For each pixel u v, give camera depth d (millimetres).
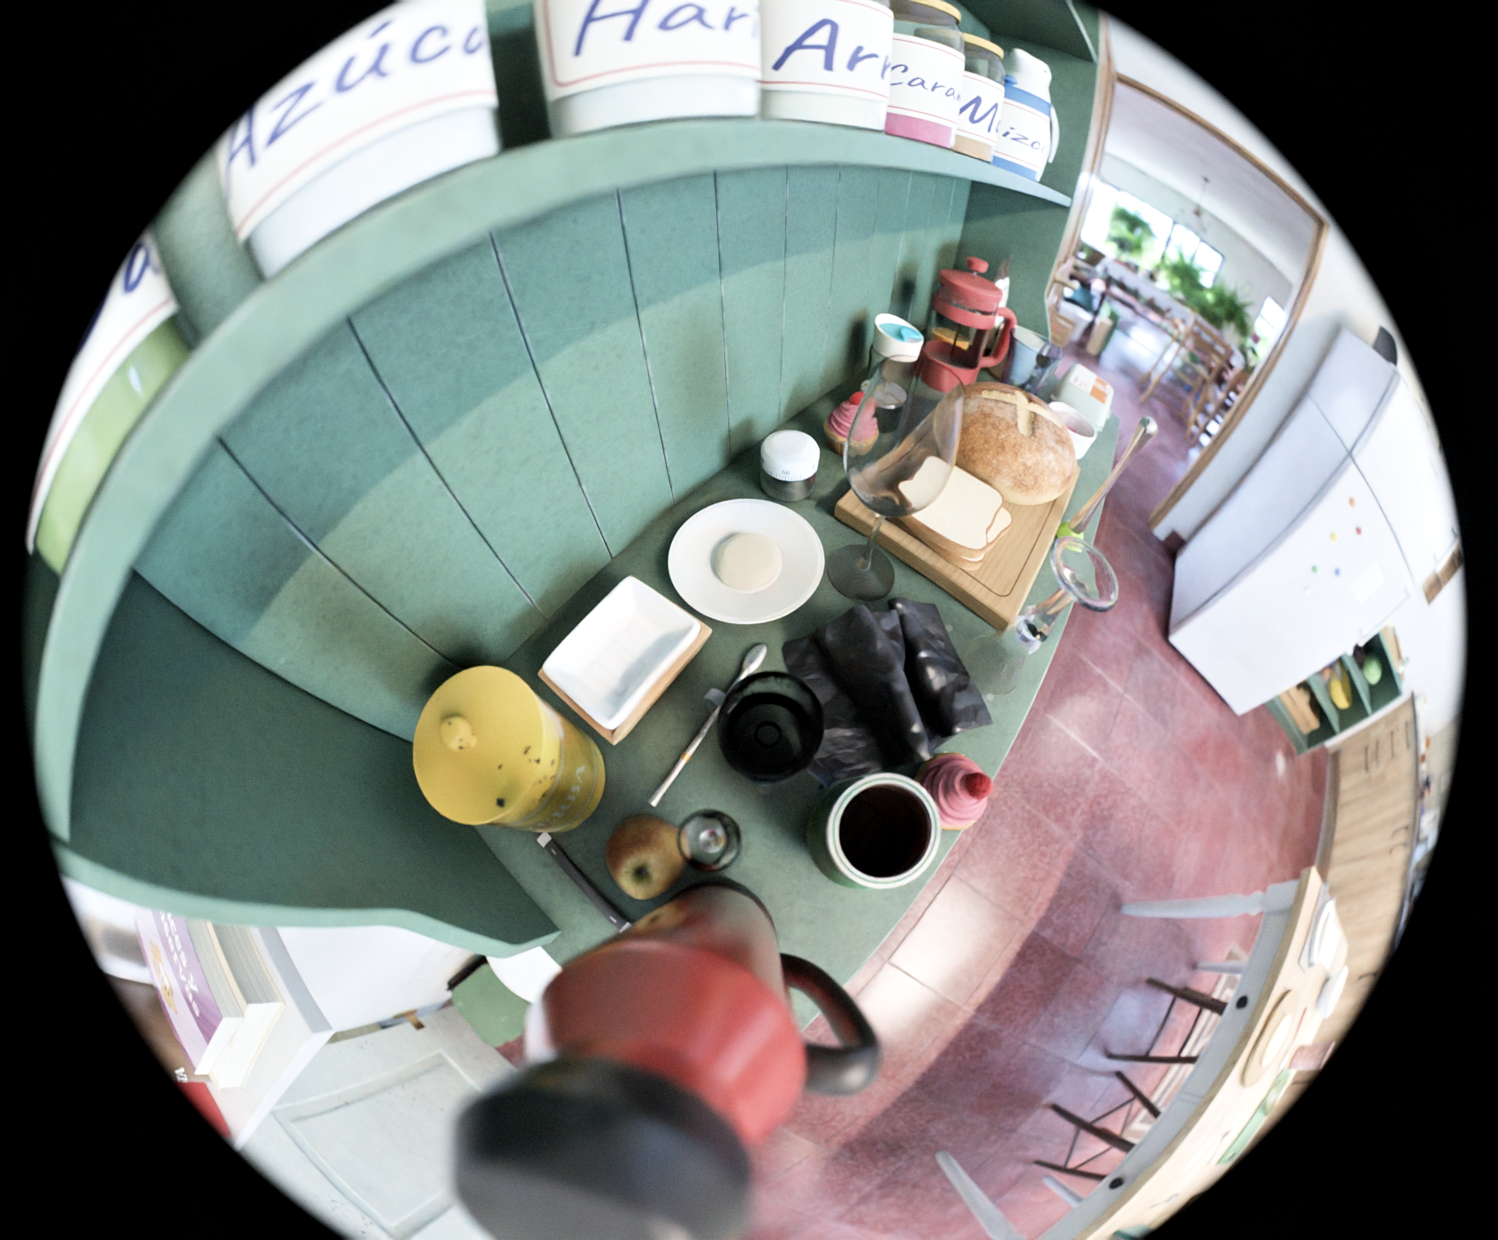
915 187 368
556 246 192
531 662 407
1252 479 910
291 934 275
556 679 345
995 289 434
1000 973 900
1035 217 415
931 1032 840
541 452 301
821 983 187
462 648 349
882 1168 598
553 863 324
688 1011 84
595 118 80
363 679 268
